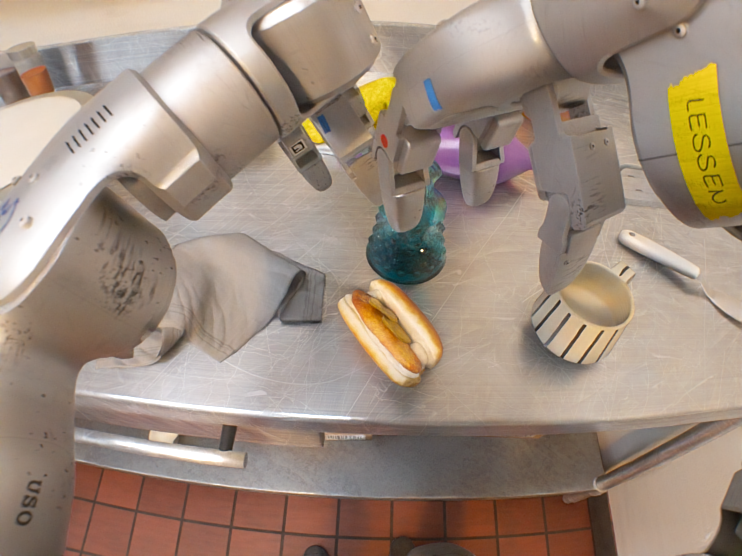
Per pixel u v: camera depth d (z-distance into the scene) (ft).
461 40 0.442
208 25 0.441
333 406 1.184
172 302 1.274
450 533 3.421
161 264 0.514
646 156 0.317
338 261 1.528
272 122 0.503
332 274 1.488
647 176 0.331
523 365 1.289
